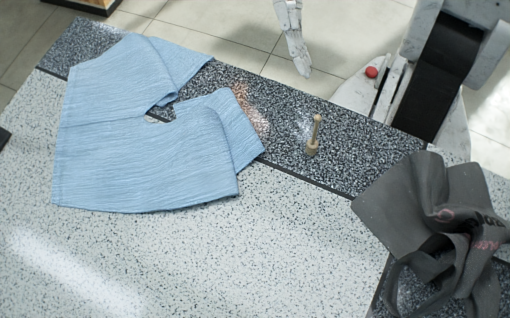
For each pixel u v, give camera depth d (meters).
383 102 1.136
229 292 0.632
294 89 0.791
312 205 0.692
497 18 0.628
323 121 0.761
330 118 0.763
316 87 1.696
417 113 0.889
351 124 0.758
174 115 0.769
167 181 0.690
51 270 0.642
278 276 0.642
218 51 1.782
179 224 0.680
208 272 0.646
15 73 1.770
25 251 0.655
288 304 0.623
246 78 0.803
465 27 0.737
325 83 1.704
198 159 0.694
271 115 0.767
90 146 0.740
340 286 0.633
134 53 0.794
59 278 0.637
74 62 0.832
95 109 0.774
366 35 1.824
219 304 0.624
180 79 0.800
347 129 0.753
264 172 0.718
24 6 1.983
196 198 0.680
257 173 0.718
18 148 0.744
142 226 0.678
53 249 0.658
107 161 0.726
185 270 0.647
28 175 0.719
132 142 0.742
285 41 1.804
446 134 1.168
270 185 0.708
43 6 1.969
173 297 0.628
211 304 0.624
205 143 0.700
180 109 0.771
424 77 0.834
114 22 1.881
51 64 0.833
